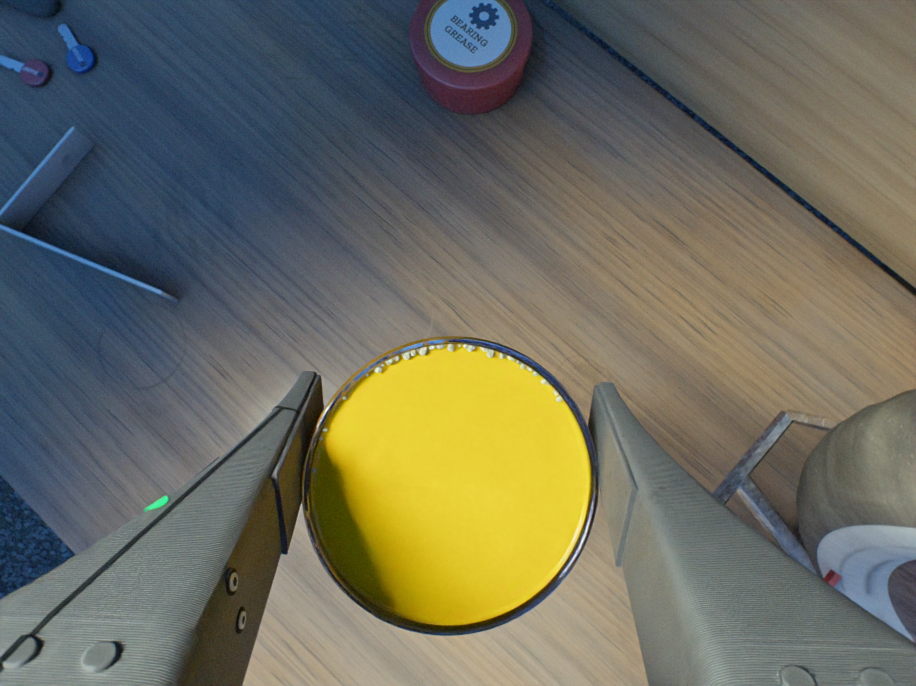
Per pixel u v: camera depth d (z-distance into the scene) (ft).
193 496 0.384
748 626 0.311
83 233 1.810
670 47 1.680
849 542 0.824
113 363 1.750
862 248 4.757
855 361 1.704
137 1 1.921
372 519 0.487
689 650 0.314
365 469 0.487
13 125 1.868
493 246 1.776
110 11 1.918
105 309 1.774
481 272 1.765
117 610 0.306
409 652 1.617
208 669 0.310
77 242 1.807
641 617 0.391
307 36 1.889
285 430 0.453
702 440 1.681
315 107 1.853
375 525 0.487
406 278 1.768
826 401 1.689
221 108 1.860
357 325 1.750
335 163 1.825
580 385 1.711
